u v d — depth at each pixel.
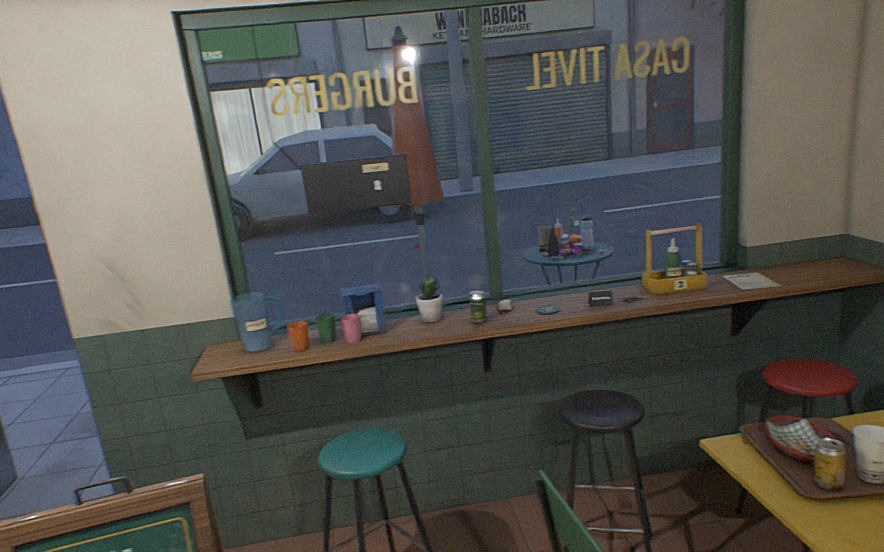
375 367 2.930
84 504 1.869
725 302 2.739
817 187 3.003
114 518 1.859
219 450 2.927
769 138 2.914
